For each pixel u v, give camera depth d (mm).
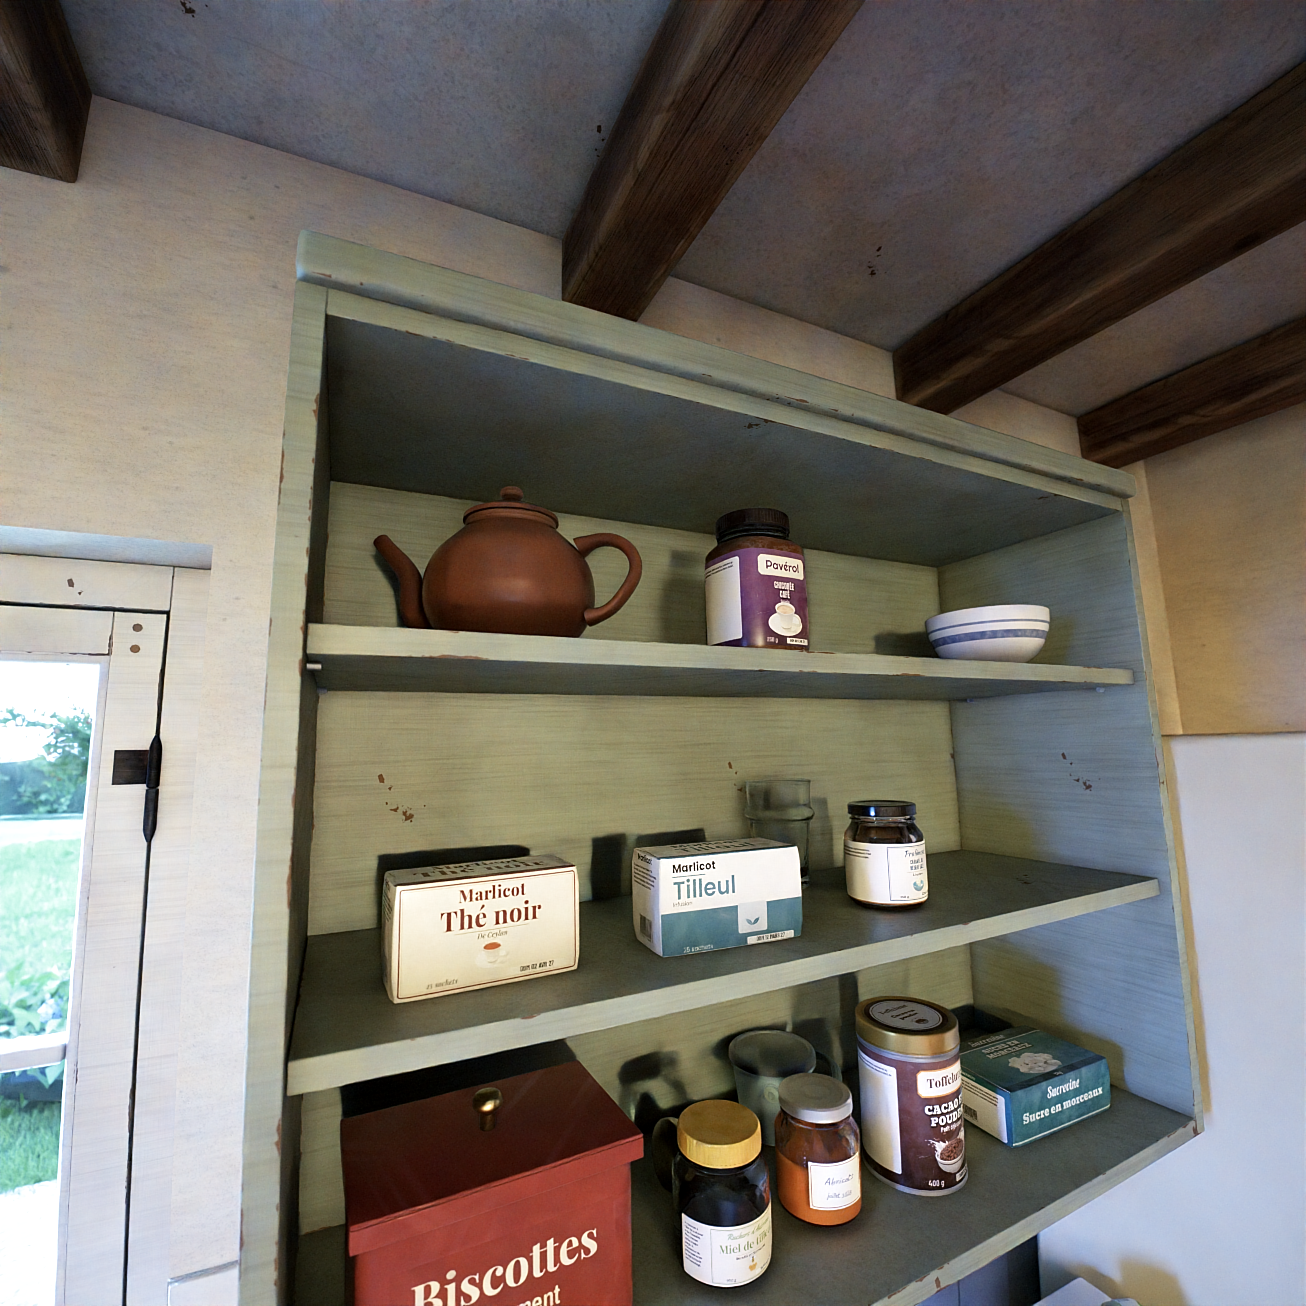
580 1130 462
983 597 920
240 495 606
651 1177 599
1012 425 1177
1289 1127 626
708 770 765
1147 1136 630
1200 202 654
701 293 892
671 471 623
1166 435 1136
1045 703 831
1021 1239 523
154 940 599
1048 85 611
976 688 740
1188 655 1288
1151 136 663
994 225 788
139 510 568
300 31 550
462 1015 389
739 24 461
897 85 612
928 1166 565
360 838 592
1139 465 1369
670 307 864
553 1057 640
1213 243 675
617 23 554
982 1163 603
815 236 805
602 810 700
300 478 364
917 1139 570
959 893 666
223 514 597
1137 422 1168
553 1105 496
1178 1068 672
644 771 728
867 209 763
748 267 858
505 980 440
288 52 568
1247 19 545
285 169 666
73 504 547
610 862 695
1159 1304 715
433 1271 386
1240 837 681
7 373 538
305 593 357
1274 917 650
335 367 438
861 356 1019
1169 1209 715
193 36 549
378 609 628
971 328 910
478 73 594
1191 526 1292
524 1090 518
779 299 922
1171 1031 681
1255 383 1008
